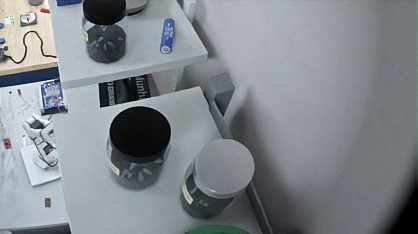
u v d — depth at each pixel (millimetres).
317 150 286
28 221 925
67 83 477
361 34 217
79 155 383
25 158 1096
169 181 349
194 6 549
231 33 478
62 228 970
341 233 218
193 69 656
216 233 236
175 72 674
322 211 262
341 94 249
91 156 382
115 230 308
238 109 481
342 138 245
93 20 443
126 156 291
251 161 267
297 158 325
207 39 569
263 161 408
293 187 329
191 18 566
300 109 321
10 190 1013
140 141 297
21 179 1046
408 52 159
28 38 1513
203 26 578
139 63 492
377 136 193
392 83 179
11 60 1413
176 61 494
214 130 395
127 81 771
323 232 251
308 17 295
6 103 1301
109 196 340
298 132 325
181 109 425
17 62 1393
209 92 426
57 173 1049
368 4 204
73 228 311
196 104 429
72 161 377
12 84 1452
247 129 455
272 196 379
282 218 347
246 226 290
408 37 158
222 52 517
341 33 245
